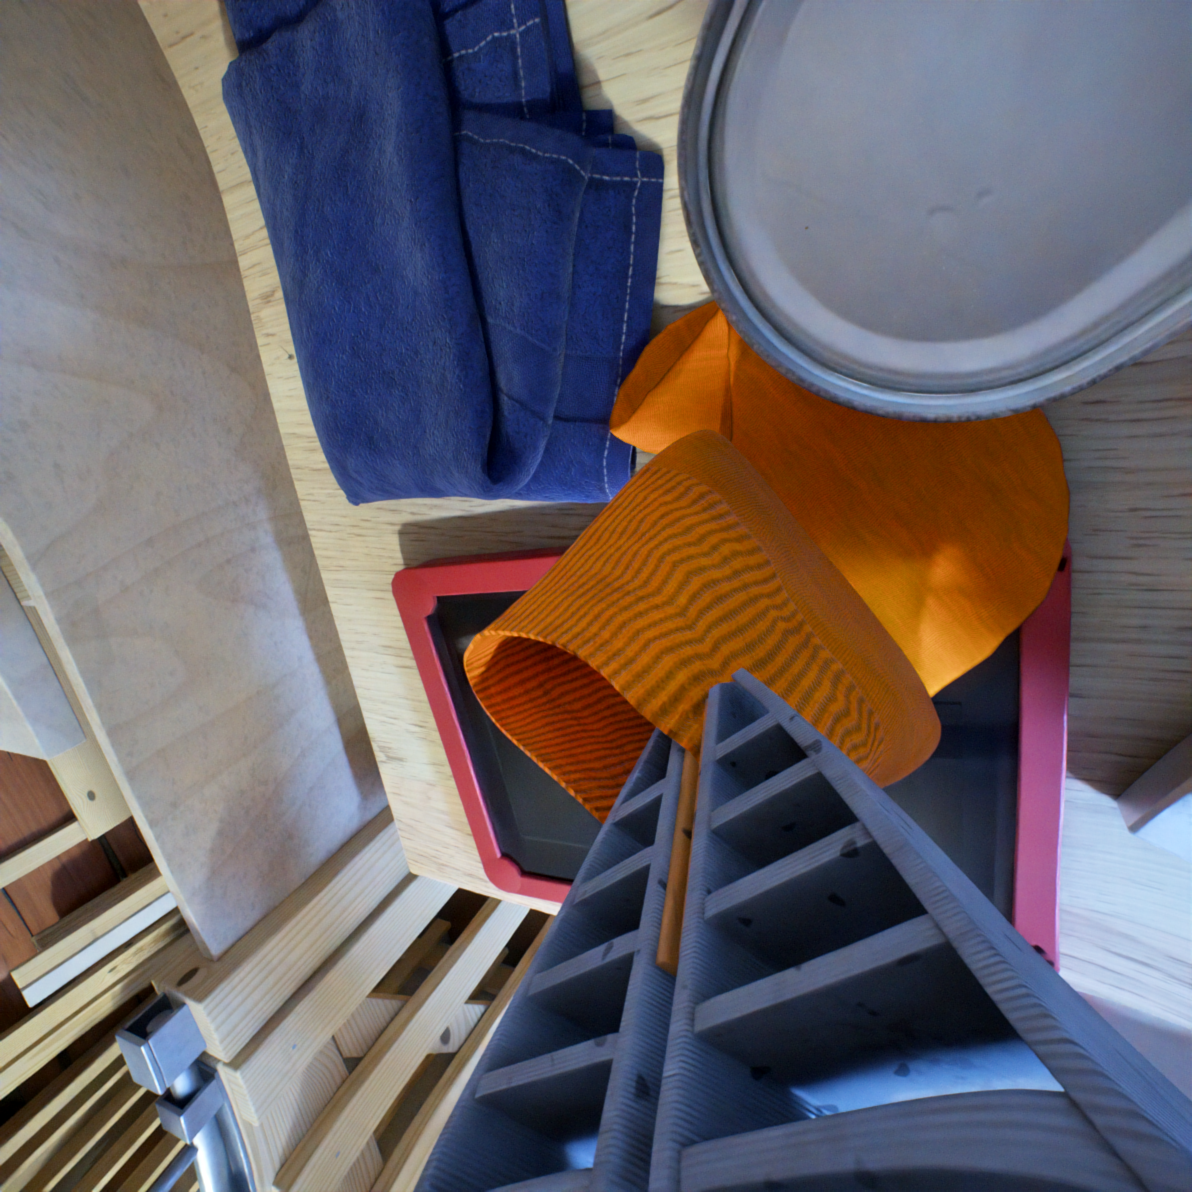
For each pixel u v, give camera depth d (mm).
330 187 217
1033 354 79
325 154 216
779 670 89
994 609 189
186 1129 336
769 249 88
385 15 190
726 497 116
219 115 257
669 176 196
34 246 268
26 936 1363
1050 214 74
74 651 280
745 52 80
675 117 189
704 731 67
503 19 190
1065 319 76
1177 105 69
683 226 200
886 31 74
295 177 223
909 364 86
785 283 89
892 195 79
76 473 278
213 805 344
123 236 292
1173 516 173
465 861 372
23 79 275
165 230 307
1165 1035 89
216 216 328
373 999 450
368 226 215
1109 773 204
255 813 368
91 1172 1285
